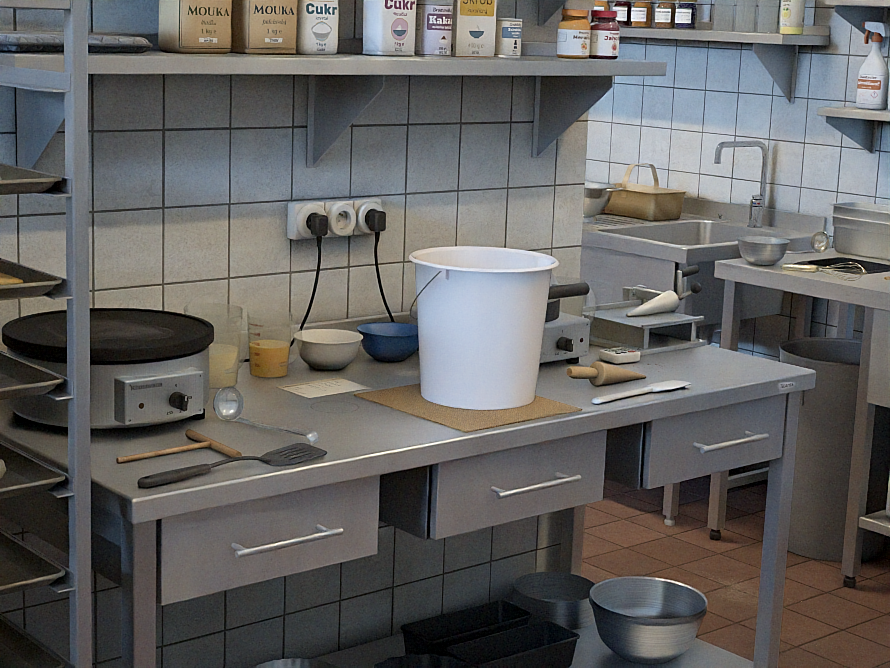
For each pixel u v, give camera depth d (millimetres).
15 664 2330
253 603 3364
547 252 3749
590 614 3692
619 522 5101
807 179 5364
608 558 4757
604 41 3516
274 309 3268
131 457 2486
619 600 3622
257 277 3227
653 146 5880
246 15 2923
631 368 3287
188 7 2823
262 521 2494
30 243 2892
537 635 3503
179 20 2824
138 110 2987
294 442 2634
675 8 5575
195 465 2423
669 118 5807
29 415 2639
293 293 3292
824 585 4596
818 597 4499
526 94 3619
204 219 3122
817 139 5317
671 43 5765
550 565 3944
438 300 2854
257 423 2714
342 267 3365
